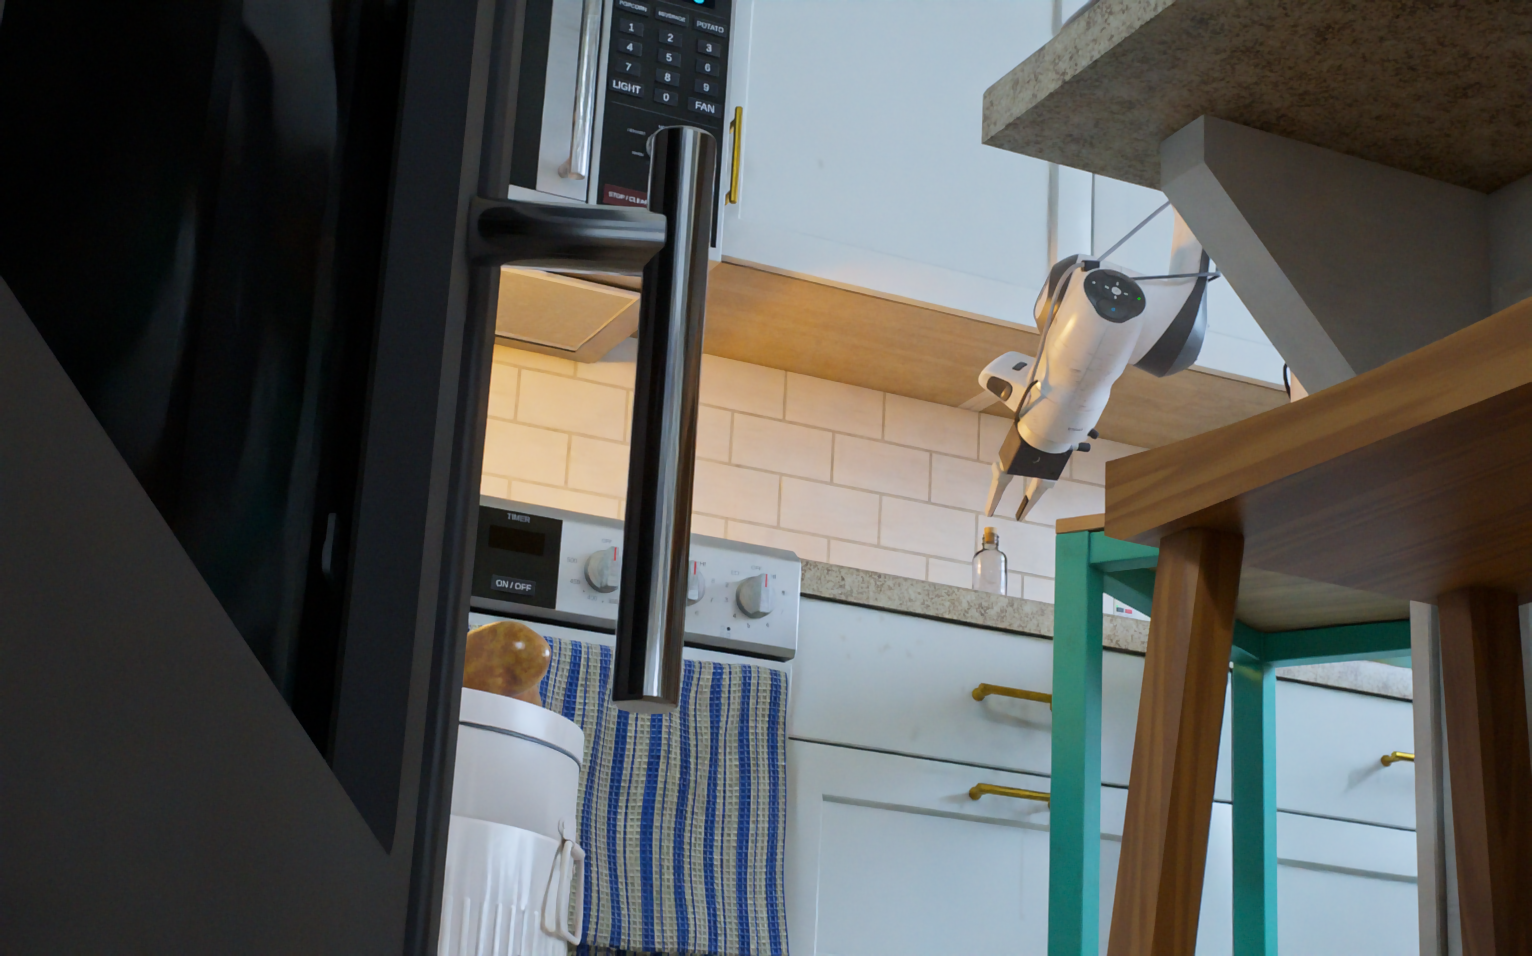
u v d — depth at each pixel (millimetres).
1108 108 1401
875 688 2501
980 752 2536
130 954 259
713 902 2247
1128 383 3255
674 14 2860
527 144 2738
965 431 3381
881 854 2466
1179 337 2554
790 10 3051
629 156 2788
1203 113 1400
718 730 2291
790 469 3246
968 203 3094
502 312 2970
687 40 2862
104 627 238
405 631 518
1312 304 1400
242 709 317
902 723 2505
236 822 318
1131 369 3203
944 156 3096
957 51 3147
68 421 219
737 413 3233
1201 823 1155
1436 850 1414
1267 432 1125
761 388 3258
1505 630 1264
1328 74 1346
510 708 1698
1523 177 1455
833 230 2996
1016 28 3198
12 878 210
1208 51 1328
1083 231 3152
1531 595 1275
